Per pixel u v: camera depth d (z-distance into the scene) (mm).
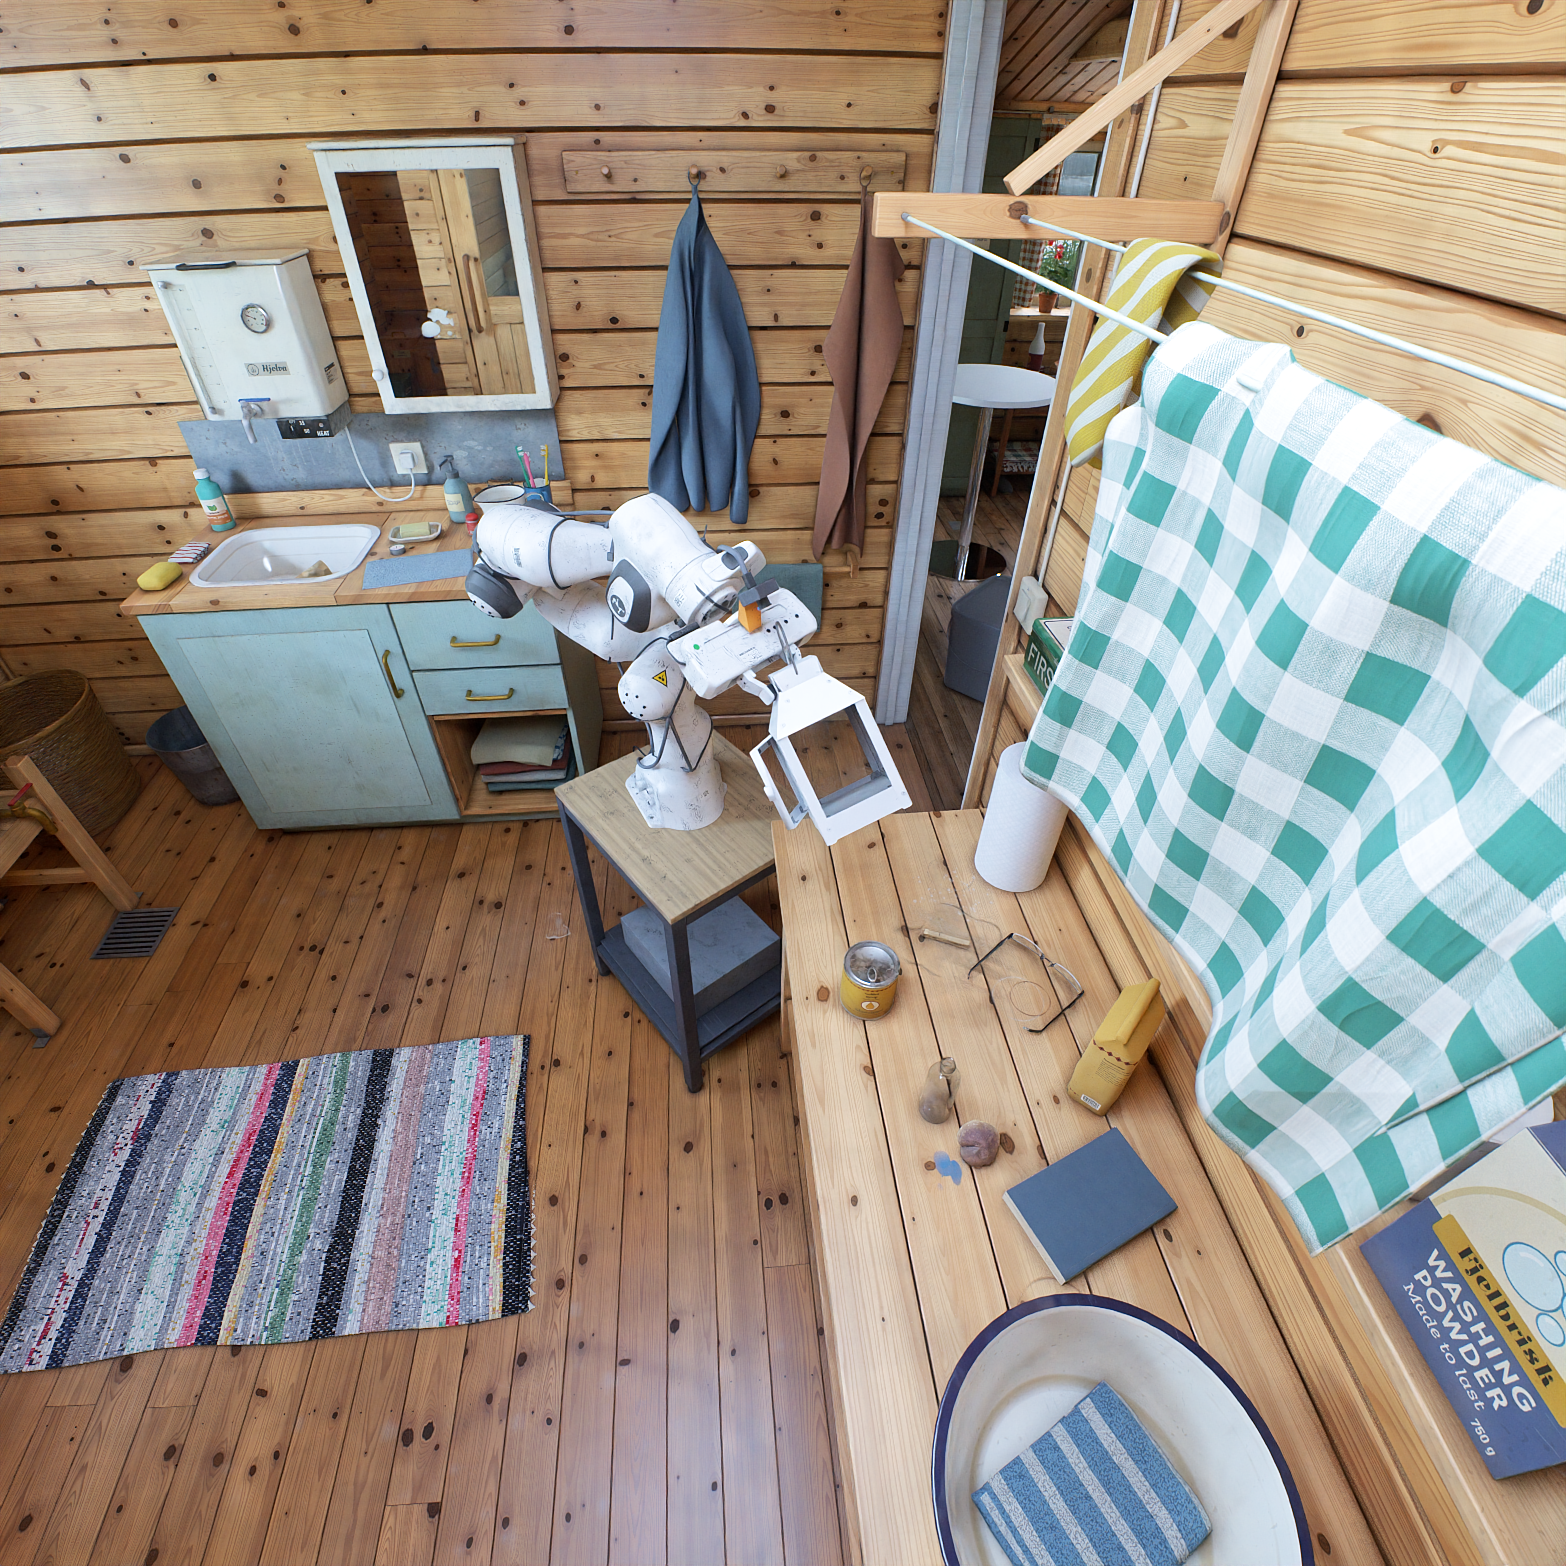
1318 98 698
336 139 1682
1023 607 1404
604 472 2227
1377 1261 525
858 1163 985
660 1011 1790
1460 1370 462
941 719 2893
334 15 1547
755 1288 1494
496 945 2106
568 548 1149
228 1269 1492
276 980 2012
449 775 2266
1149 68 741
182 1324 1418
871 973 1107
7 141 1612
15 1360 1360
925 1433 776
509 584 1284
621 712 2781
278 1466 1269
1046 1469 734
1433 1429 462
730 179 1790
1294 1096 284
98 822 2394
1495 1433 439
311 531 2120
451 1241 1544
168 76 1578
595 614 1341
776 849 1400
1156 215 823
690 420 2019
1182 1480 727
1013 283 3777
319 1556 1184
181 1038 1877
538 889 2257
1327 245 705
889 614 2572
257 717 2050
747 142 1760
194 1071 1807
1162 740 378
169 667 1931
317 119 1656
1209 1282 880
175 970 2026
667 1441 1315
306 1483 1253
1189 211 823
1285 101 739
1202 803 341
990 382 3330
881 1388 805
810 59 1671
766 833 1531
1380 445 245
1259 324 804
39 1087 1769
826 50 1668
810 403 2155
